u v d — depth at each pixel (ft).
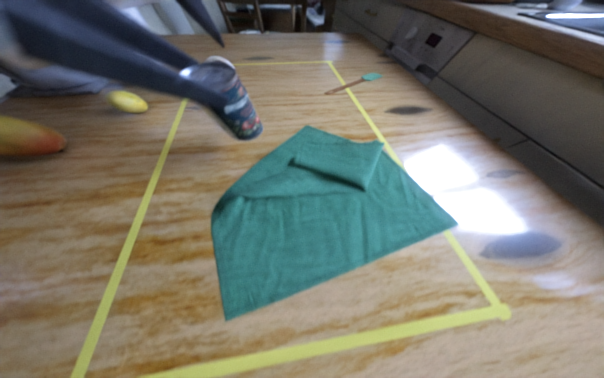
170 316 0.541
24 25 0.194
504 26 1.110
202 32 8.024
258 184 0.822
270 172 0.886
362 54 1.902
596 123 0.889
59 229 0.691
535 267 0.653
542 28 0.966
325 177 0.868
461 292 0.599
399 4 1.922
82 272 0.605
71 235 0.678
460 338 0.528
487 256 0.672
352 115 1.210
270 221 0.730
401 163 0.951
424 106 1.304
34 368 0.469
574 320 0.561
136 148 0.967
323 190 0.810
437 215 0.766
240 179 0.855
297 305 0.565
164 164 0.904
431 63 1.688
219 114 0.538
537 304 0.584
